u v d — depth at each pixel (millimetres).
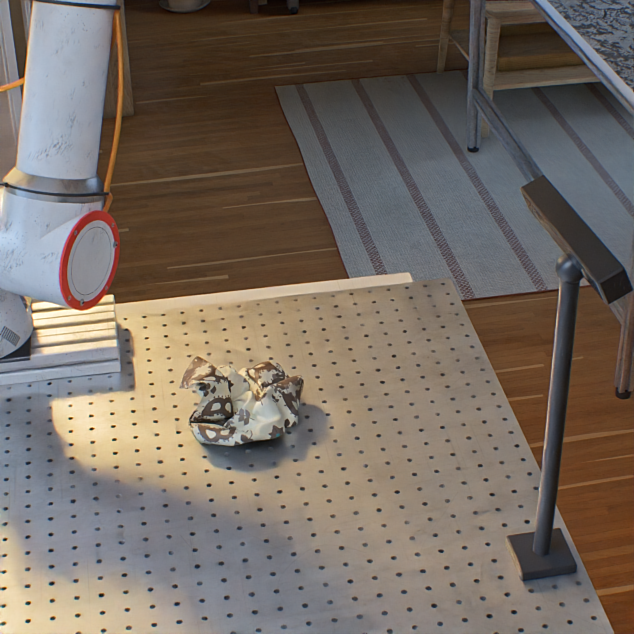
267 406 1525
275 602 1319
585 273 1098
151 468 1496
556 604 1304
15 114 3033
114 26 1450
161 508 1440
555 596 1313
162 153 4034
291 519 1421
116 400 1603
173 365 1661
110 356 1635
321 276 3426
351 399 1594
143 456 1514
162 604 1319
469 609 1303
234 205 3750
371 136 4083
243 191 3817
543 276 3393
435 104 4269
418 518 1417
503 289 3348
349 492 1455
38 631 1289
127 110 4255
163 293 3378
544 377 3041
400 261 3469
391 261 3470
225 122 4203
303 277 3424
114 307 1702
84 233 1466
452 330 1710
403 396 1597
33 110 1436
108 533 1408
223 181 3871
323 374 1638
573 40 2952
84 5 1402
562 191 3767
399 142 4044
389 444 1522
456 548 1377
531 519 1410
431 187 3801
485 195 3754
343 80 4446
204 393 1516
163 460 1508
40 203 1443
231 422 1536
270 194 3798
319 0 5102
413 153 3982
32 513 1436
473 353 1666
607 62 2748
